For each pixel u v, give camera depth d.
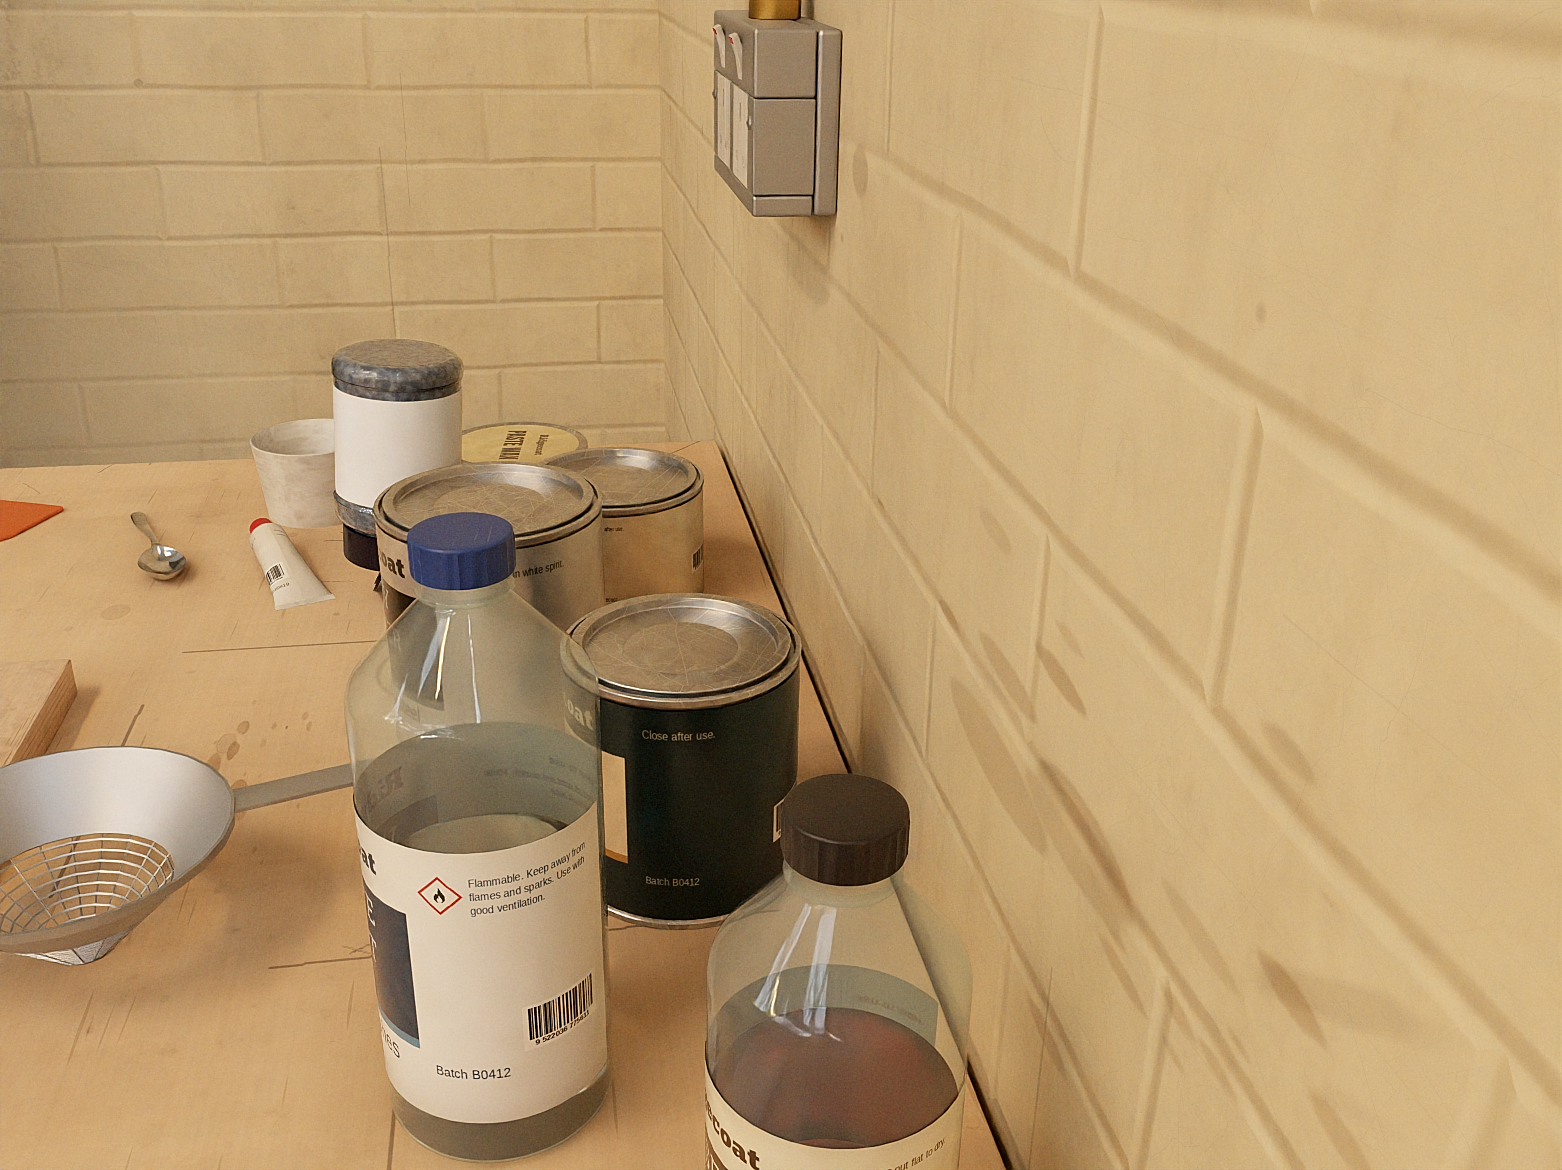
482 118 1.541
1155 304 0.359
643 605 0.652
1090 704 0.416
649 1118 0.521
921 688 0.604
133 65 1.467
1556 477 0.221
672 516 0.870
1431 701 0.255
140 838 0.673
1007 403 0.474
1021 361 0.459
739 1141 0.377
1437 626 0.252
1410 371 0.256
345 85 1.507
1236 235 0.316
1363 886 0.280
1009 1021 0.509
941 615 0.567
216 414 1.621
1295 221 0.292
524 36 1.516
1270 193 0.301
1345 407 0.277
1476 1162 0.250
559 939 0.472
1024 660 0.472
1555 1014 0.228
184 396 1.608
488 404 1.667
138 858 0.659
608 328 1.654
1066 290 0.417
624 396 1.690
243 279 1.568
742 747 0.591
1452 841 0.252
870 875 0.356
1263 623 0.313
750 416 1.037
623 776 0.593
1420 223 0.251
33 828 0.619
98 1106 0.522
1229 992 0.339
